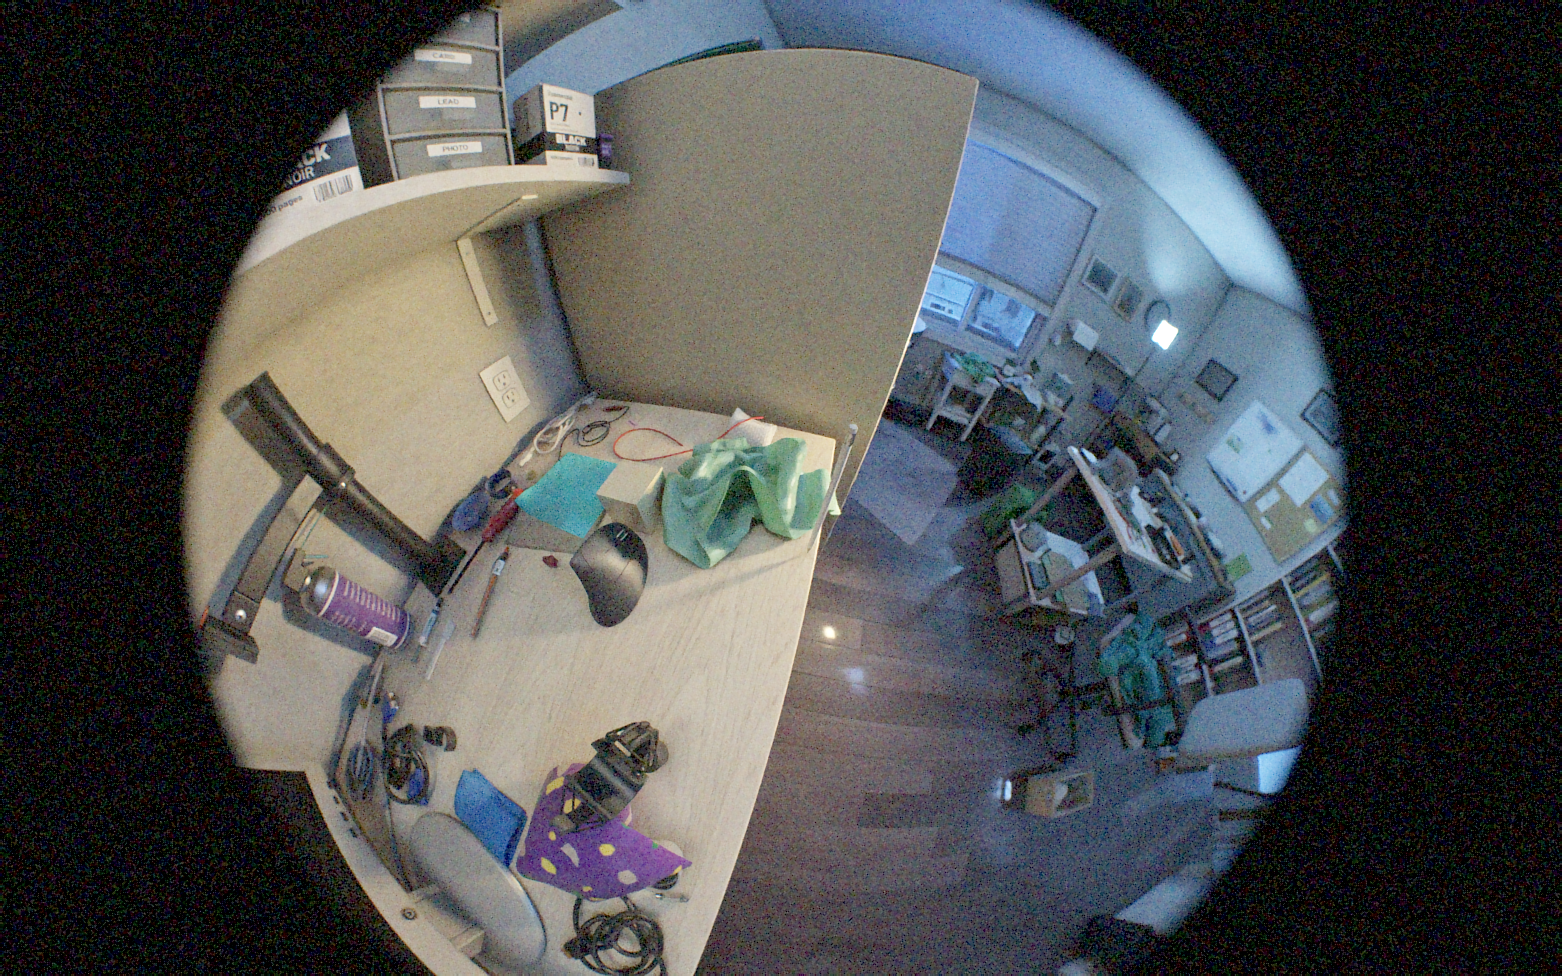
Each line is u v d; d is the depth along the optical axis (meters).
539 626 0.253
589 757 0.182
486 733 0.166
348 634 0.121
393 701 0.130
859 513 1.337
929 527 1.312
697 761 0.196
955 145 0.110
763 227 0.261
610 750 0.121
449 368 0.244
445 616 0.230
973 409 1.920
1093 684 0.565
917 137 0.119
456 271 0.179
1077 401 1.411
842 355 0.388
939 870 0.405
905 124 0.110
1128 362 0.938
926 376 1.854
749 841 0.527
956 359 1.518
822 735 0.756
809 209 0.230
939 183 0.156
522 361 0.377
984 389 1.491
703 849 0.143
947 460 1.676
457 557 0.277
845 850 0.503
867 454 1.618
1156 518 0.527
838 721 0.785
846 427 0.492
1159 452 0.830
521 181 0.096
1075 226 0.573
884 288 0.289
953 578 1.137
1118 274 0.587
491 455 0.377
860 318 0.334
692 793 0.177
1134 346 0.829
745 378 0.467
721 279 0.333
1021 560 1.028
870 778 0.659
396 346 0.148
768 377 0.455
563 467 0.404
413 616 0.212
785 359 0.420
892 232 0.227
